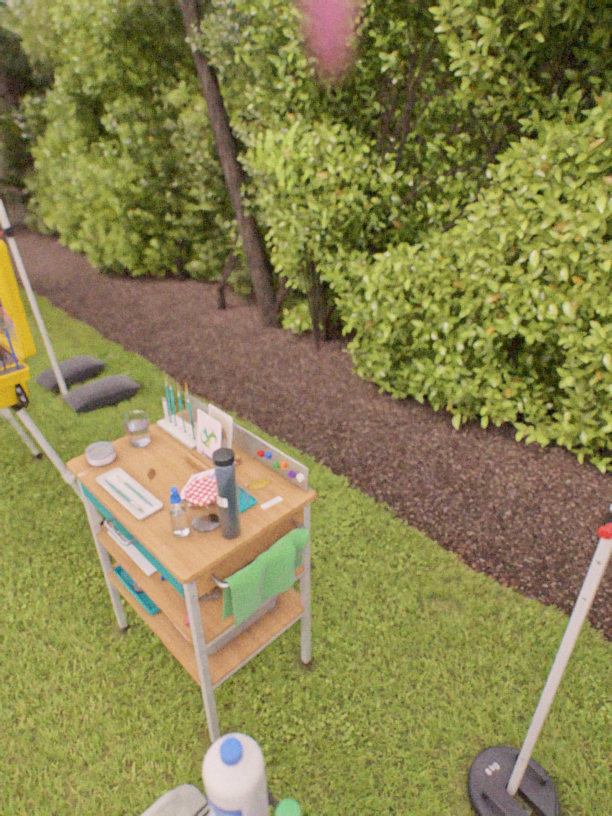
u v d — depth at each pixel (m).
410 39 3.067
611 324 2.366
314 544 2.245
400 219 3.265
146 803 1.462
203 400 3.293
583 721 1.639
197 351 3.883
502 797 1.445
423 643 1.881
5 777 1.531
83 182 4.945
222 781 0.782
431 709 1.685
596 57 2.414
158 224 5.032
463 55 2.451
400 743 1.596
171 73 4.546
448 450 2.841
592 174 2.294
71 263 5.758
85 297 4.859
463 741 1.603
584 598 1.081
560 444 2.730
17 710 1.673
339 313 4.062
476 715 1.656
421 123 3.175
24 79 6.257
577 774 1.514
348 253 3.221
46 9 4.680
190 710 1.677
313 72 2.911
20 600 2.025
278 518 1.352
